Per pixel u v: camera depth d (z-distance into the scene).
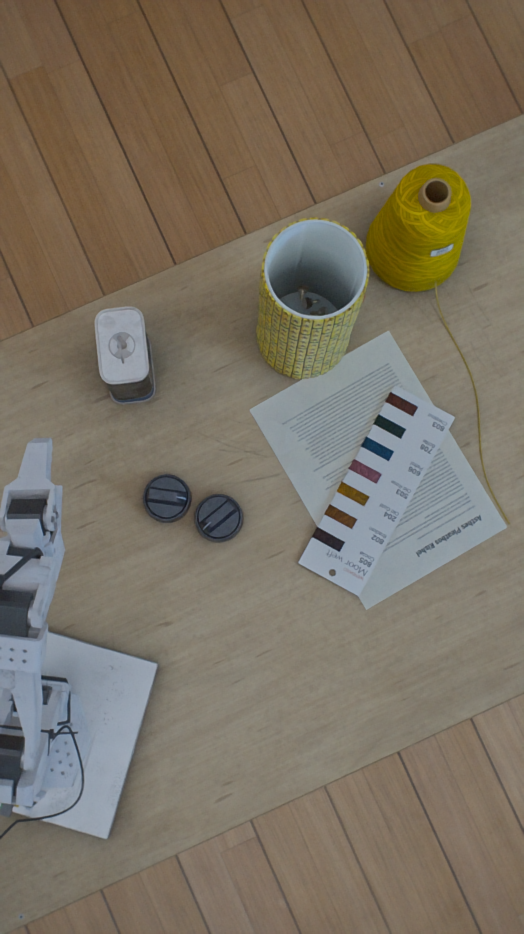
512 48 2.296
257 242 1.422
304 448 1.393
